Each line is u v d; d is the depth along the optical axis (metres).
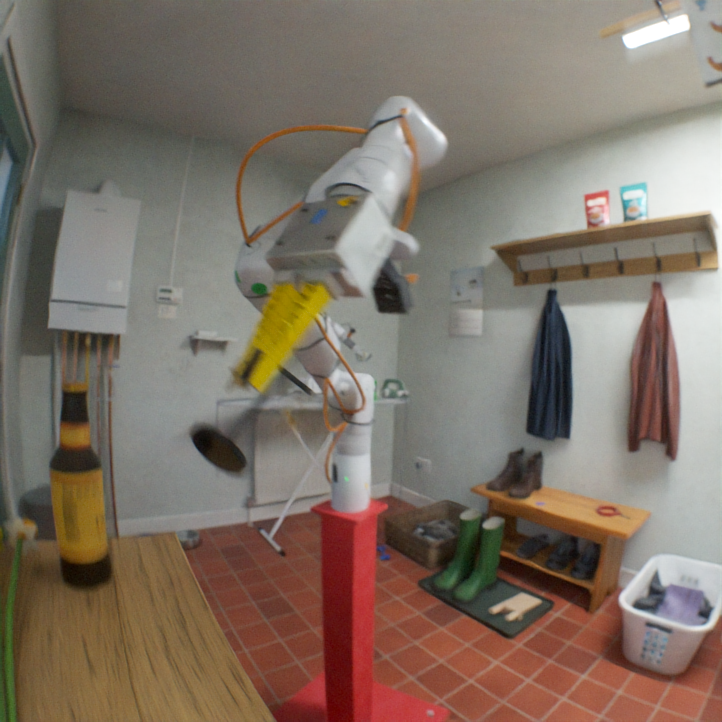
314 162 2.689
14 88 0.884
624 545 1.719
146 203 2.057
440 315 2.946
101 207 1.663
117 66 1.450
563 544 1.854
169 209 2.151
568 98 1.775
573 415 2.099
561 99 1.793
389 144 0.431
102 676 0.209
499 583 1.861
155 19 1.209
